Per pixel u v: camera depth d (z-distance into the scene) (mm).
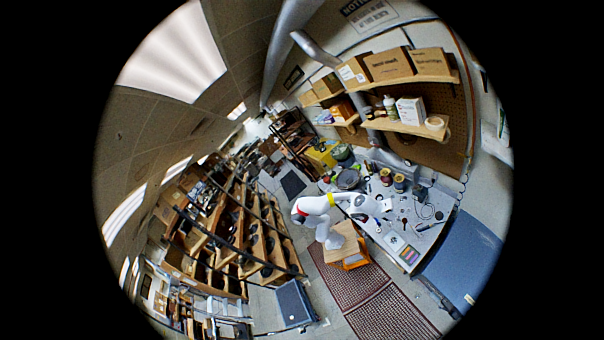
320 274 1657
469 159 283
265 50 1039
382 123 660
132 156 405
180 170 2293
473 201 332
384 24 217
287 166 5491
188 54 323
